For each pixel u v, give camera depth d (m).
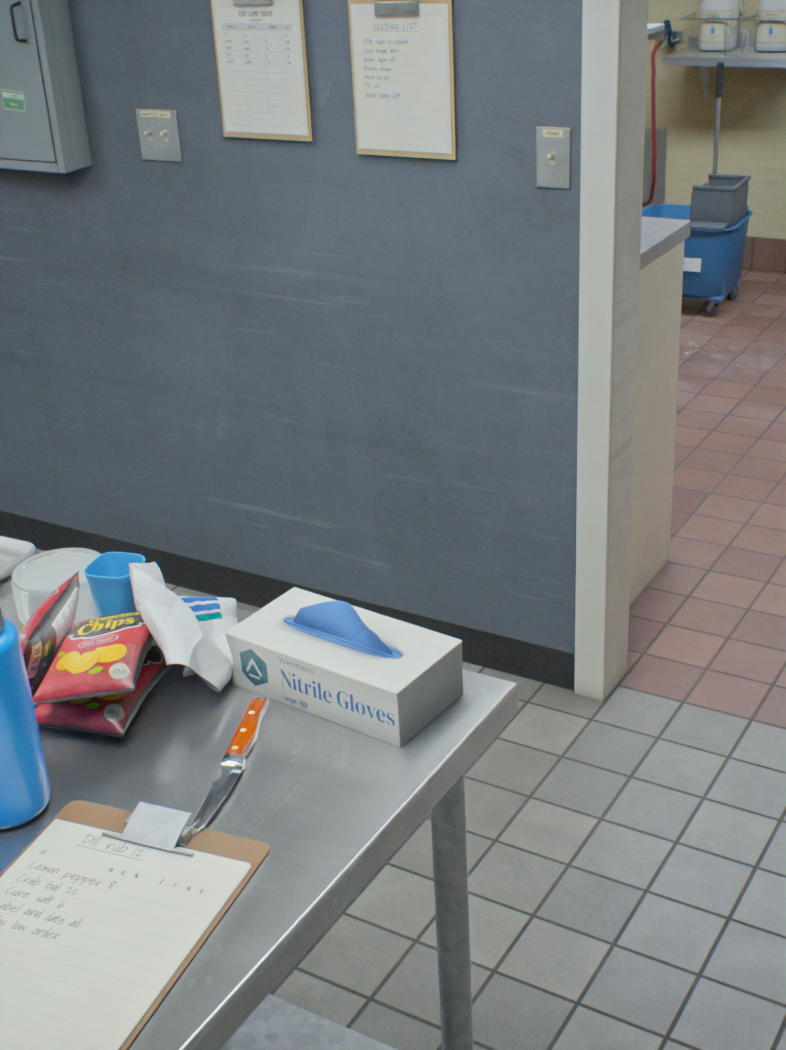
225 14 2.795
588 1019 2.208
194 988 1.130
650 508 3.403
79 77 3.086
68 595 1.553
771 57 5.345
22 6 2.964
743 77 5.715
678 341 3.338
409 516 3.119
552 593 2.996
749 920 2.391
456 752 1.413
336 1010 2.255
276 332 3.098
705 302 5.457
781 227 5.895
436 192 2.729
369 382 3.018
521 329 2.759
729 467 4.135
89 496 3.678
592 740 2.902
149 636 1.506
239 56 2.819
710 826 2.626
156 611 1.490
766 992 2.239
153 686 1.557
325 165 2.841
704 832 2.611
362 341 2.981
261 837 1.302
